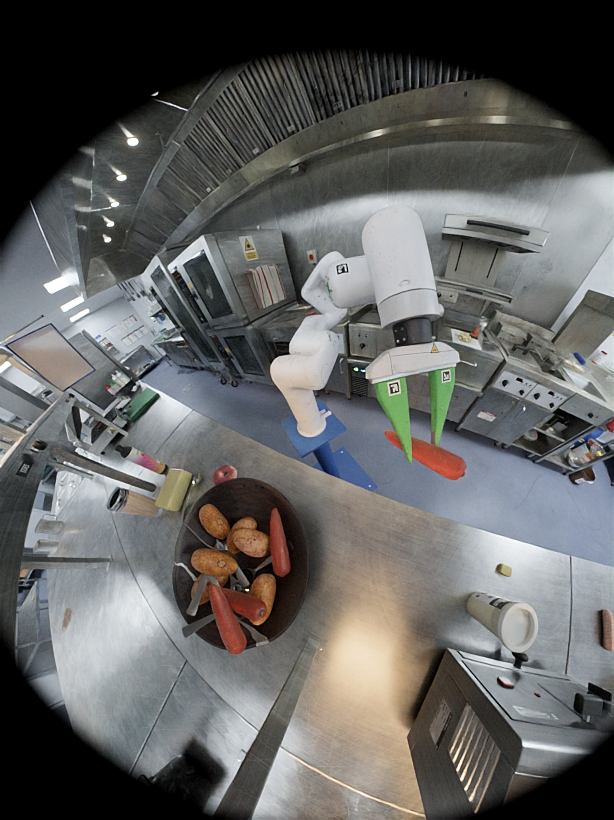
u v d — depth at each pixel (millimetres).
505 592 241
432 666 186
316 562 338
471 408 1188
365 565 328
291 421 677
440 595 270
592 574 190
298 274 1415
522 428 1024
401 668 193
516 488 1139
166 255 753
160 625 221
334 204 761
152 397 853
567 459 1006
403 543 347
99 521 378
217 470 465
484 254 660
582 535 768
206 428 616
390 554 336
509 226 353
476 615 209
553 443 991
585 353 677
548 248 458
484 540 319
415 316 141
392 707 146
